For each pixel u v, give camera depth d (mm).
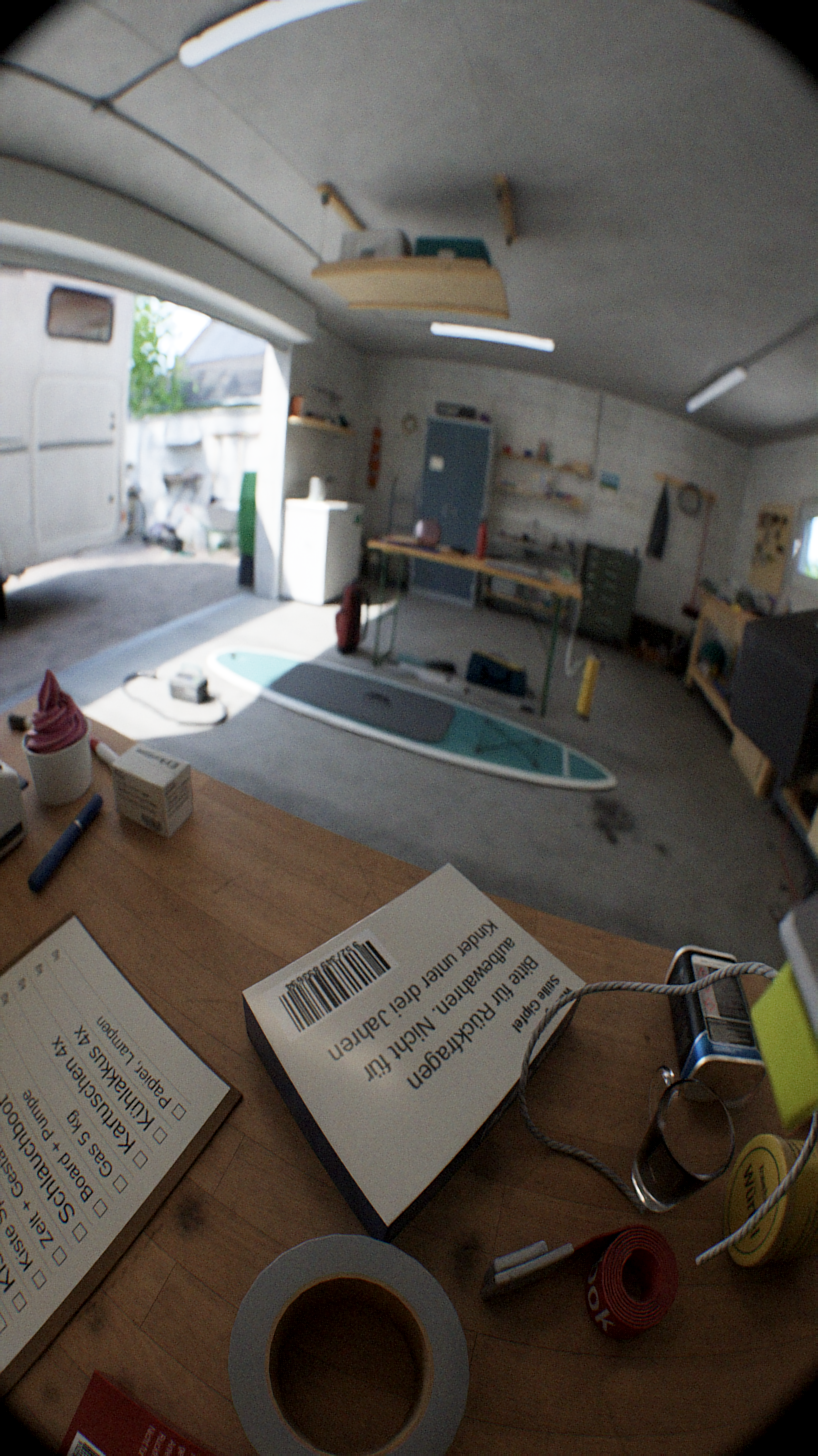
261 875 438
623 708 3735
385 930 353
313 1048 264
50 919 329
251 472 4800
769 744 97
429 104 1195
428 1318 143
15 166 945
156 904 379
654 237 1631
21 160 971
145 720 2452
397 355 5500
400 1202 195
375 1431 119
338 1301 174
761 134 670
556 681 3998
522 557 5272
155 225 1908
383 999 302
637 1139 257
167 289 2422
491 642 4657
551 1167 246
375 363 5656
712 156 916
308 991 298
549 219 1853
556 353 4055
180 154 1399
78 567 5547
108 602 4248
